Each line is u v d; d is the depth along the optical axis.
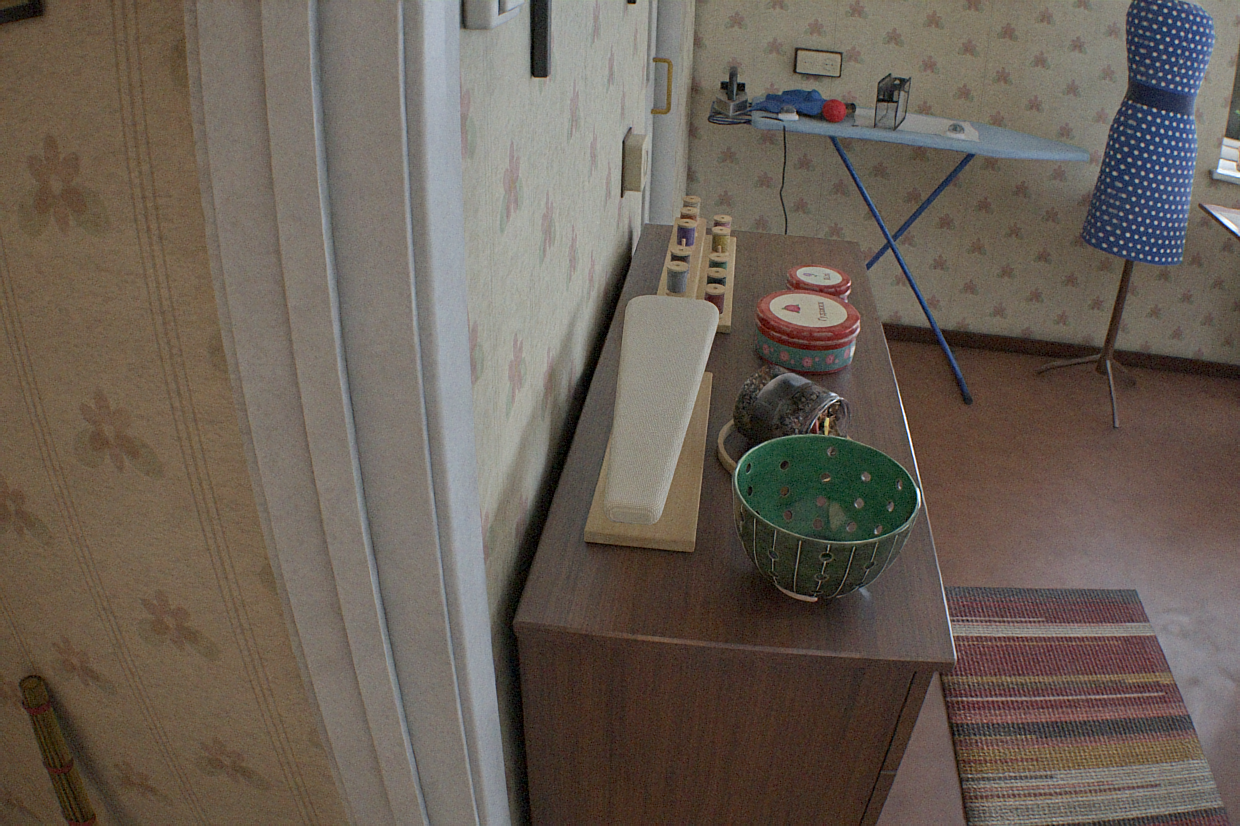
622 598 0.789
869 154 3.091
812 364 1.135
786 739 0.811
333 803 0.936
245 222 0.487
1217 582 2.194
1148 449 2.791
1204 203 2.764
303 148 0.449
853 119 2.737
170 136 0.570
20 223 0.618
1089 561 2.295
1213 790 1.584
